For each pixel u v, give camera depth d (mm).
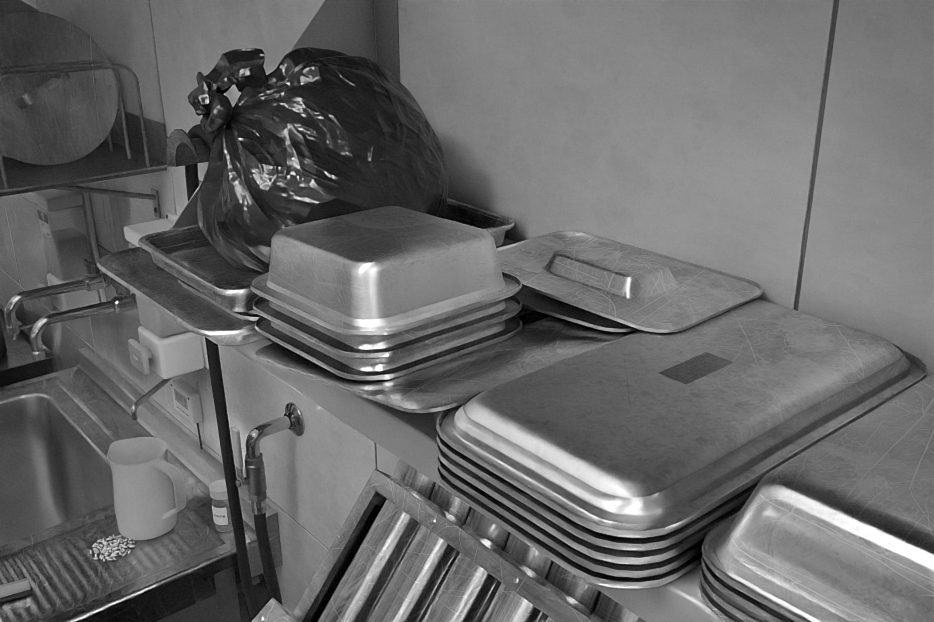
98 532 1645
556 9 840
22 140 1582
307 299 677
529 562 940
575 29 829
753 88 706
